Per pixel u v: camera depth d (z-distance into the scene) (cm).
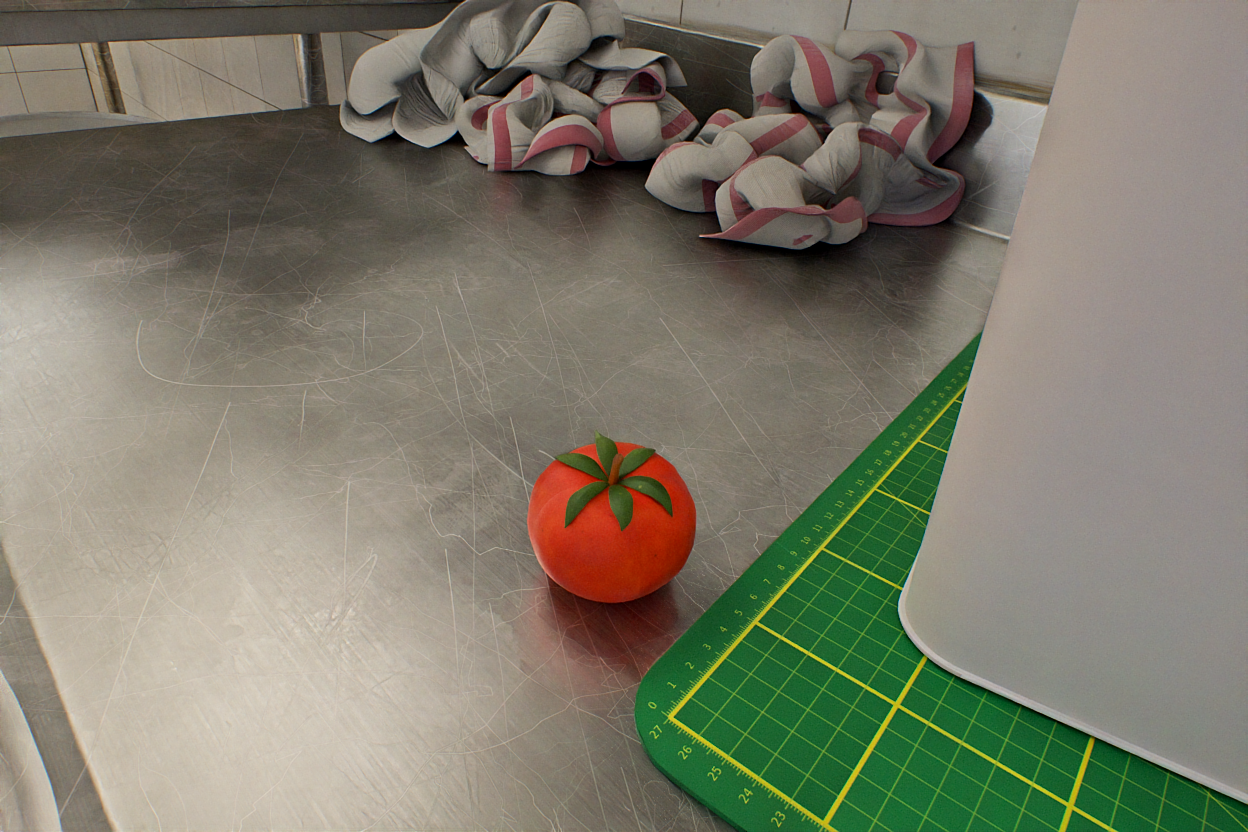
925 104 60.5
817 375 42.3
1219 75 15.3
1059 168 18.4
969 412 22.7
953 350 45.8
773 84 68.9
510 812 21.1
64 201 56.3
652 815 21.3
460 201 61.9
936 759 23.0
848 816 21.4
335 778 21.6
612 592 25.7
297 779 21.5
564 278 50.8
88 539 28.6
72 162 63.6
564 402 38.4
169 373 38.2
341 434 35.0
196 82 200.7
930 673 25.6
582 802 21.5
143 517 29.7
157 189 59.7
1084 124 17.6
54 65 273.5
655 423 37.4
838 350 44.9
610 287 50.1
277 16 83.1
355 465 33.2
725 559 29.9
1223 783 22.5
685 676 24.9
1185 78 15.7
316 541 29.3
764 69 68.3
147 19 75.8
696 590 28.4
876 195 60.8
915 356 44.9
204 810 20.6
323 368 39.6
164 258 49.3
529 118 70.7
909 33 66.9
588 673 25.1
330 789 21.3
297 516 30.3
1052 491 21.0
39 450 32.6
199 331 41.9
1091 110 17.4
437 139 75.1
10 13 69.0
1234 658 20.6
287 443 34.2
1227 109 15.5
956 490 23.5
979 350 22.4
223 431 34.6
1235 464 18.4
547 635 26.3
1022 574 22.6
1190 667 21.4
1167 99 16.0
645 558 25.4
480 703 23.9
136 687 23.6
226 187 61.0
